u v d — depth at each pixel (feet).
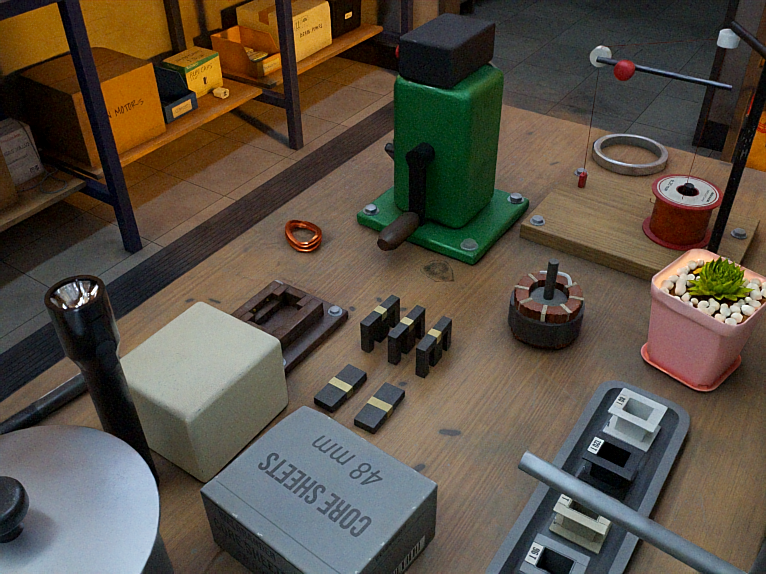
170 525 1.689
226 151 9.079
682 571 1.573
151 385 1.707
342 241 2.592
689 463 1.801
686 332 1.915
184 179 8.547
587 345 2.146
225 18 9.979
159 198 8.219
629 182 2.766
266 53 9.316
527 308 2.067
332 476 1.555
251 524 1.465
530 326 2.077
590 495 0.671
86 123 7.110
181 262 7.219
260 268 2.474
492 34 2.347
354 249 2.552
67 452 1.293
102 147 6.630
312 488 1.531
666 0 13.602
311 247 2.541
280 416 1.950
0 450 1.301
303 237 2.616
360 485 1.535
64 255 7.376
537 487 1.701
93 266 7.217
